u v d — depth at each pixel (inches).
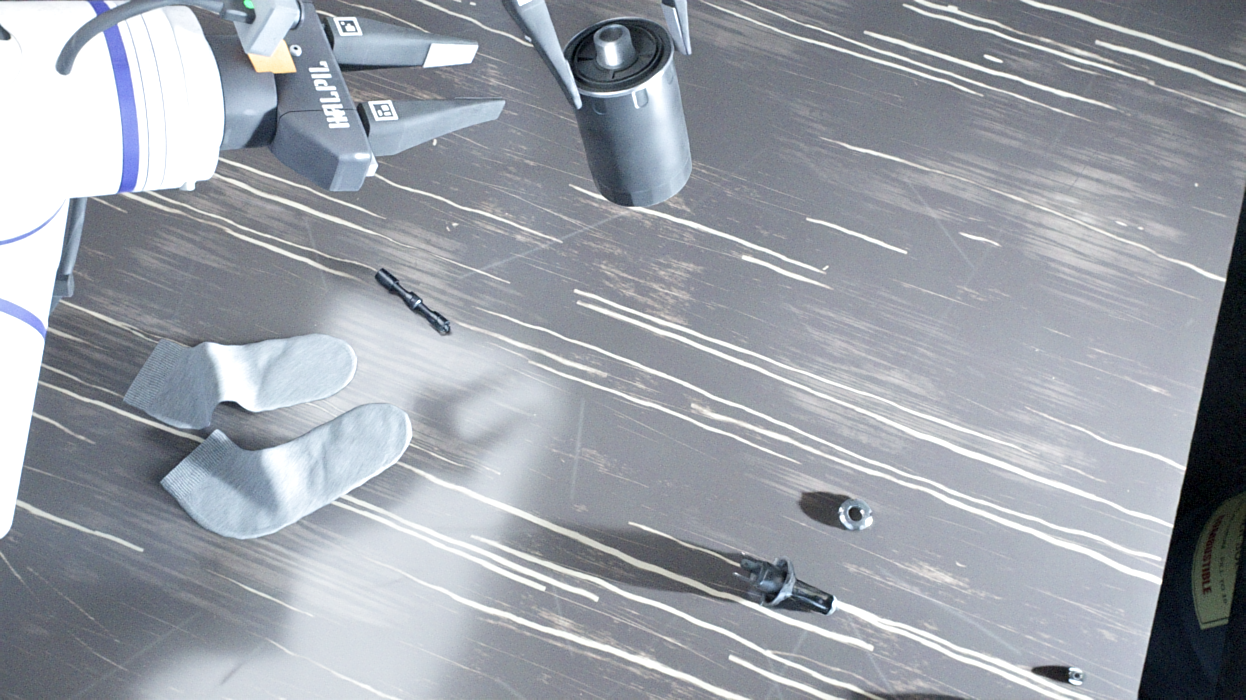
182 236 40.03
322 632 35.23
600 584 35.83
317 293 39.30
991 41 43.28
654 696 34.64
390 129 25.66
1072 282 39.71
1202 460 73.07
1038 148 41.62
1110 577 36.05
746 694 34.68
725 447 37.46
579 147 41.46
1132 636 35.41
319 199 40.61
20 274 24.83
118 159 22.50
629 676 34.84
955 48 43.15
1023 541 36.44
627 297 39.35
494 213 40.47
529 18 27.49
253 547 36.15
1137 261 40.03
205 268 39.60
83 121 21.70
